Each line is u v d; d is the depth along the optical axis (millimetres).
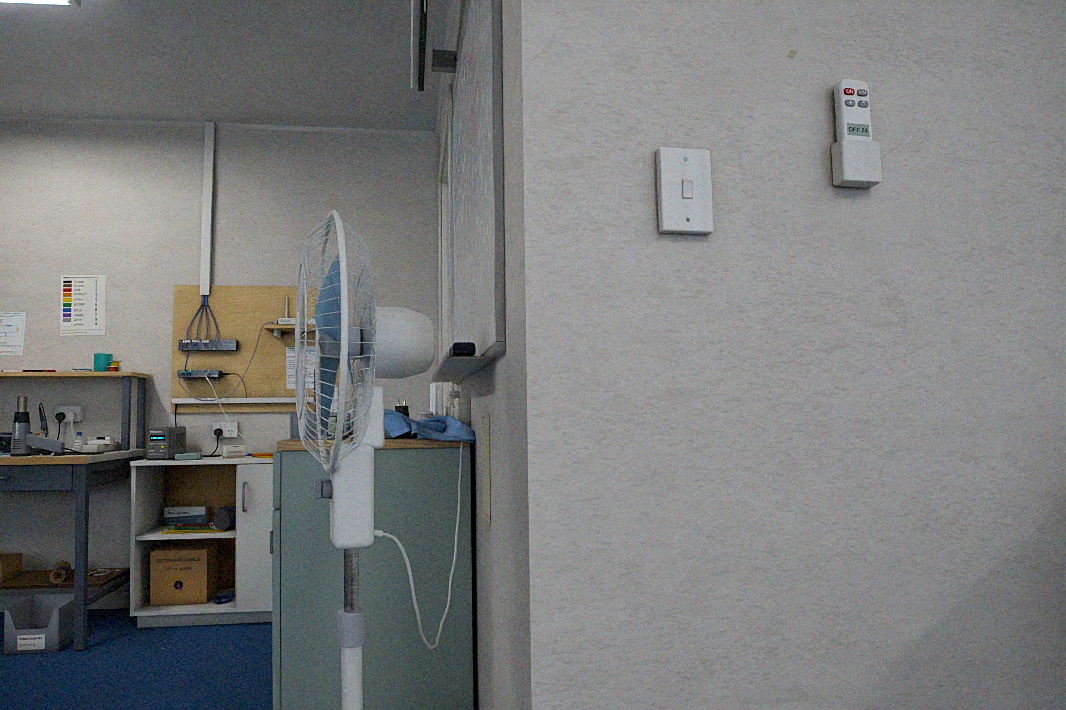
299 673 1537
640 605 917
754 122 1002
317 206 3643
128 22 2627
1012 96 1084
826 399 986
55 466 2736
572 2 970
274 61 2969
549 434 915
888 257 1021
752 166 995
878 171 996
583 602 905
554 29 962
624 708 903
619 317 944
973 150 1062
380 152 3720
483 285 1351
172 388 3440
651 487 933
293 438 1600
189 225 3527
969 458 1017
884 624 974
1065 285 1072
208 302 3502
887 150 1036
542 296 929
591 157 956
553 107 952
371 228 3680
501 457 1175
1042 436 1042
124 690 2302
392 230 3698
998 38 1089
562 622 898
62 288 3400
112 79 3073
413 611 1590
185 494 3400
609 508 921
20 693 2257
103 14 2566
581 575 908
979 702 990
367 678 1561
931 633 985
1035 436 1040
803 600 956
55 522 3311
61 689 2300
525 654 931
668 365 950
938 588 992
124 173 3493
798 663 948
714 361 962
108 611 3265
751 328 975
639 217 960
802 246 998
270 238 3590
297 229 3616
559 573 903
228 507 3397
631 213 959
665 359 950
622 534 921
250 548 3062
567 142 952
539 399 917
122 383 3197
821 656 954
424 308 3693
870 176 993
